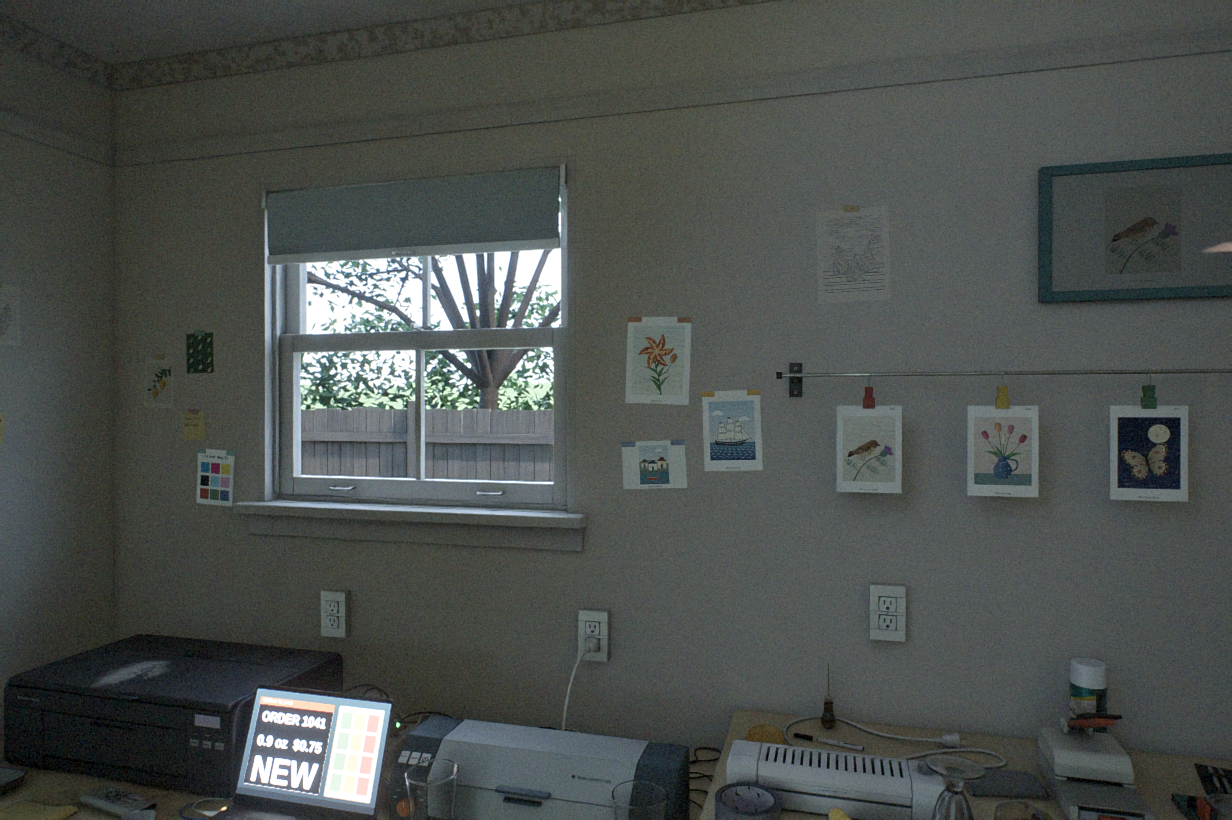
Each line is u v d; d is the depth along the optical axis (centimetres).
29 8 182.9
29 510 196.5
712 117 173.9
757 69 171.2
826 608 167.5
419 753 143.1
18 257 193.8
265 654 181.6
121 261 218.7
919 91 162.2
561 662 183.8
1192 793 134.3
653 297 177.6
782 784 128.3
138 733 156.6
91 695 158.3
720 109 173.4
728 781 130.8
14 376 192.9
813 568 168.2
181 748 153.7
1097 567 153.6
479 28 186.3
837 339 166.8
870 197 164.9
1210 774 139.1
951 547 160.8
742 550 172.3
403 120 192.5
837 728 161.2
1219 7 147.9
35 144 197.9
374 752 144.1
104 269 216.6
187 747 153.3
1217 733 148.2
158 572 215.5
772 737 150.4
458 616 191.0
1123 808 122.8
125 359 218.4
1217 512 148.1
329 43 196.2
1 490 189.9
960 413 160.3
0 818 143.4
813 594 168.2
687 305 175.5
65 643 205.7
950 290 160.7
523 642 186.4
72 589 207.6
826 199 167.3
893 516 163.8
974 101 159.4
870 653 165.1
